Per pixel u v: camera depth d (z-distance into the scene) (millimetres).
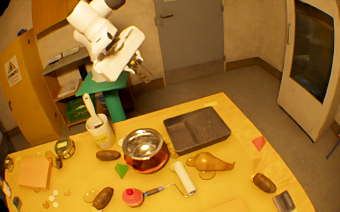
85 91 1027
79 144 710
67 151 631
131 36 568
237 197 472
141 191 528
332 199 820
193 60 2572
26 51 1339
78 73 2121
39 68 1729
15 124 2037
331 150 1294
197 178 549
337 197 776
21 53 1225
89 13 427
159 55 2373
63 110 2052
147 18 2030
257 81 2555
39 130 1822
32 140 1847
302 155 1430
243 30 2511
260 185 461
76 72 2102
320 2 741
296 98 1618
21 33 1230
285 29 1991
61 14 1369
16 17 1150
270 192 437
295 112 1680
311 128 1446
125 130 757
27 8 1208
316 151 1404
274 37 2298
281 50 2257
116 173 589
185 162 605
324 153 1339
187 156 624
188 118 748
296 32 1441
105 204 472
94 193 521
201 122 714
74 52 1787
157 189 518
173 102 2358
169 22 2146
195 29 2304
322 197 941
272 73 2653
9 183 466
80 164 623
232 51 2678
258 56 2875
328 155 1265
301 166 1335
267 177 471
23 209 374
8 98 1379
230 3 2190
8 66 1186
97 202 457
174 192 518
